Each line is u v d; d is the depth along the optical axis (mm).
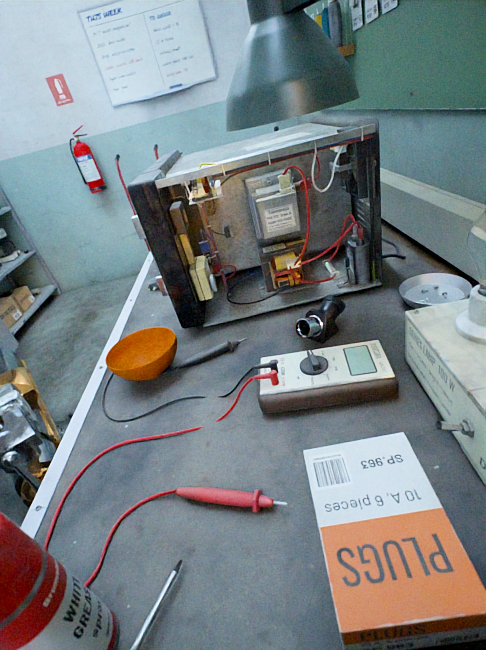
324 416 457
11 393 1356
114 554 368
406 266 737
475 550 301
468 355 369
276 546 339
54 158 3204
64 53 2823
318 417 458
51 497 447
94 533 393
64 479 467
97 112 3047
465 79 580
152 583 336
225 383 556
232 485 404
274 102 354
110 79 2924
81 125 2998
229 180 678
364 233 704
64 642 253
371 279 692
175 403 543
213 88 3023
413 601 241
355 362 469
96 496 433
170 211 600
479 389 330
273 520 360
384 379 439
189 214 703
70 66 2869
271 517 363
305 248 638
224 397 529
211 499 381
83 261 3726
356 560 269
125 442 493
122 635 307
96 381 640
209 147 3257
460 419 361
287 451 425
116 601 330
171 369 607
